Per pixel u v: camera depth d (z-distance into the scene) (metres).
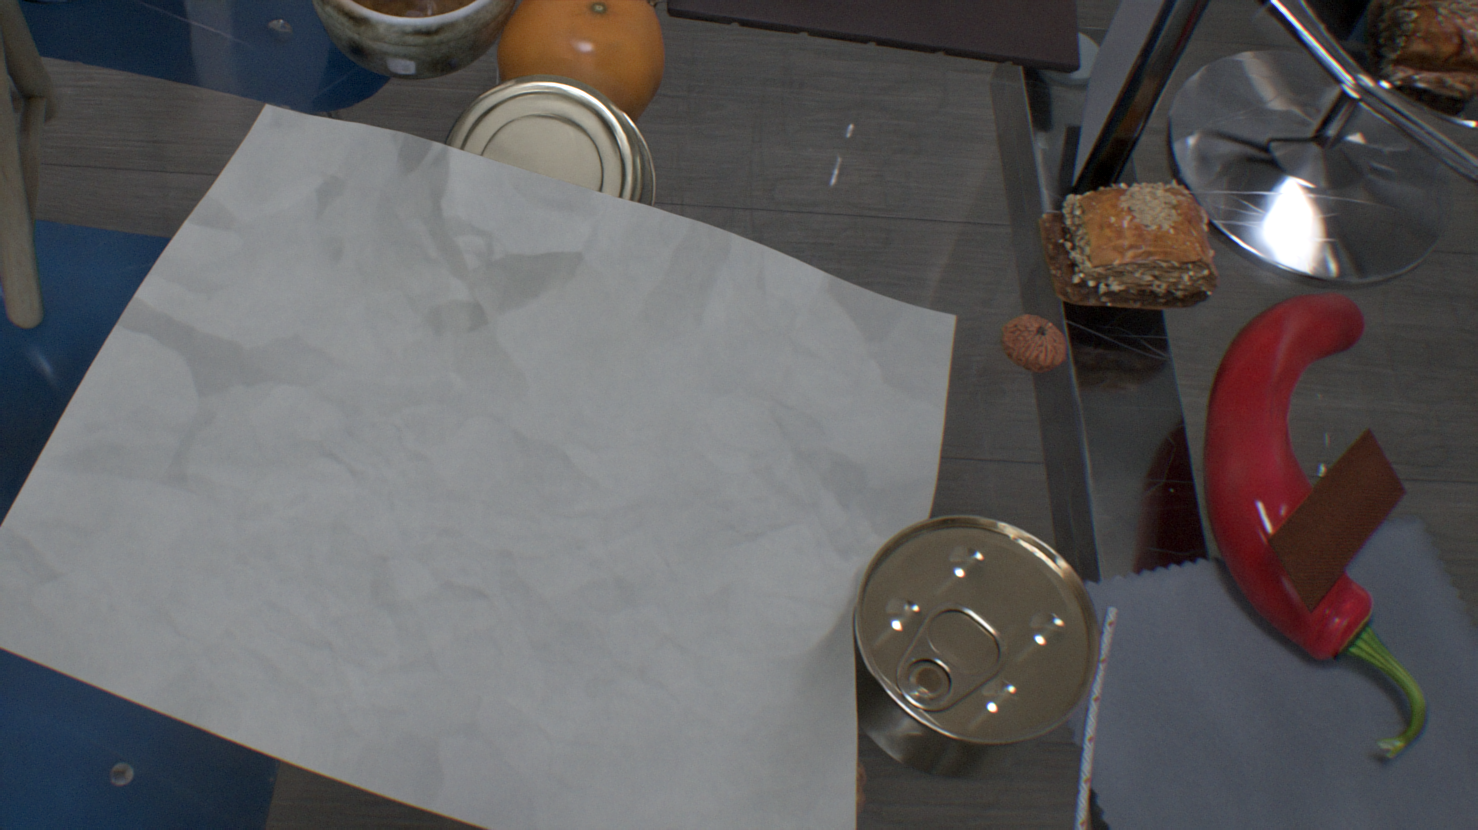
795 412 0.615
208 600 0.567
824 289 0.635
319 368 0.618
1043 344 0.619
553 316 0.607
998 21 0.715
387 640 0.562
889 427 0.613
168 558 0.575
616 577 0.578
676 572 0.579
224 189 0.658
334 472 0.595
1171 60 0.607
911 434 0.611
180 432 0.602
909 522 0.586
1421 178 0.675
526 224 0.601
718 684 0.558
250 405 0.609
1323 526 0.561
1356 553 0.567
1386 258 0.654
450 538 0.583
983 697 0.520
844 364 0.626
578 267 0.601
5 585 0.567
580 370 0.612
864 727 0.546
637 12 0.656
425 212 0.612
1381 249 0.656
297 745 0.541
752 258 0.624
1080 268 0.636
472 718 0.548
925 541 0.549
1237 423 0.582
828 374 0.624
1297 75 0.702
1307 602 0.536
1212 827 0.535
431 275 0.614
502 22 0.661
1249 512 0.562
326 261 0.634
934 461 0.602
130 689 0.549
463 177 0.606
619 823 0.531
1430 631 0.575
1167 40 0.600
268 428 0.604
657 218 0.604
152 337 0.623
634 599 0.573
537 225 0.600
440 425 0.607
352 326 0.625
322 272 0.633
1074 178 0.676
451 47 0.650
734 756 0.543
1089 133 0.670
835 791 0.514
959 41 0.708
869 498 0.596
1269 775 0.545
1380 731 0.554
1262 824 0.536
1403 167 0.676
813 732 0.533
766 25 0.712
